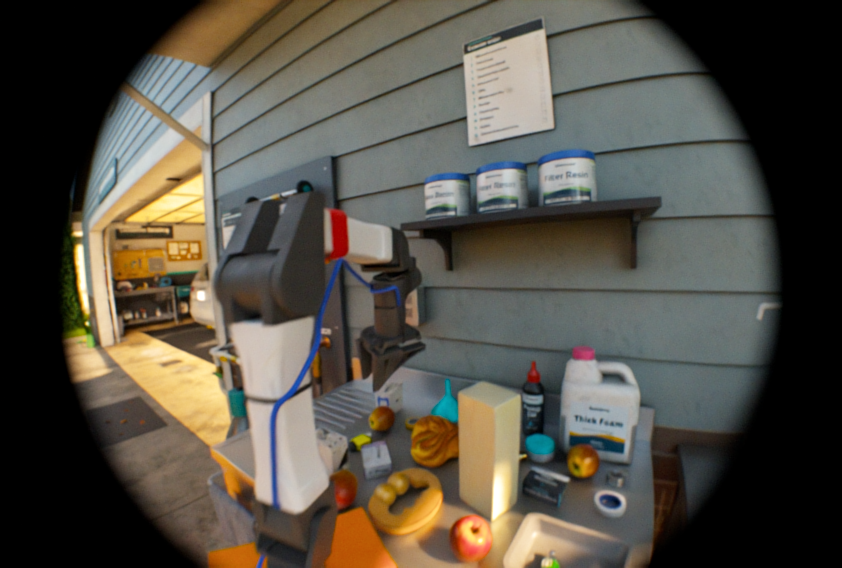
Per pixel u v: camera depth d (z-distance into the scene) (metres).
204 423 2.411
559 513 0.477
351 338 1.139
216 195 1.587
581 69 0.643
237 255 0.308
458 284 0.871
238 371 1.607
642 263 0.632
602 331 0.690
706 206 0.551
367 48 0.951
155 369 3.732
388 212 0.982
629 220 0.641
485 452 0.475
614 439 0.578
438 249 0.901
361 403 0.941
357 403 0.935
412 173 0.914
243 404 1.314
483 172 0.654
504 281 0.799
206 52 1.418
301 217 0.284
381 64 0.936
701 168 0.551
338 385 1.164
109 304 6.074
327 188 1.080
